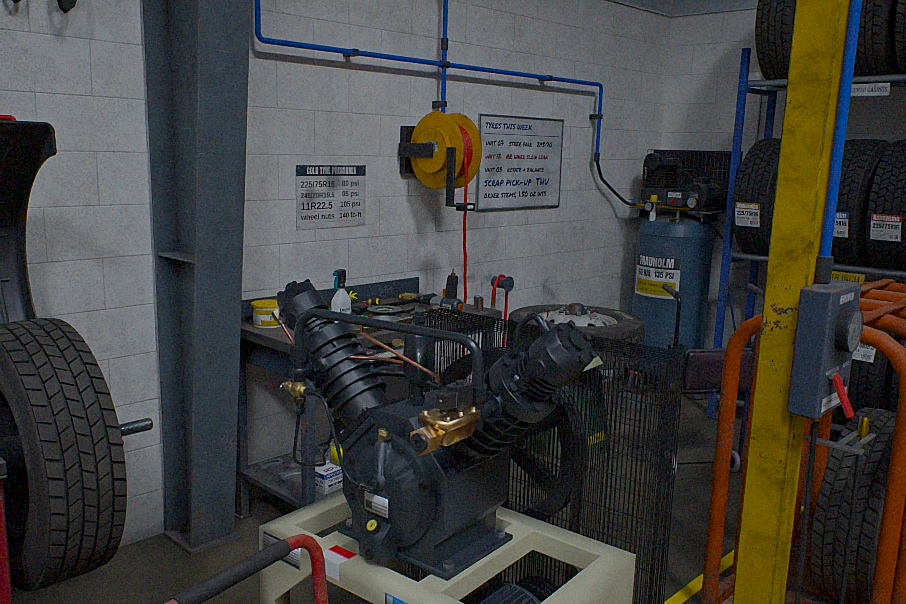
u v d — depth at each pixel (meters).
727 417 2.843
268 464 3.646
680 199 5.209
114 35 3.027
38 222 2.936
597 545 2.060
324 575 1.549
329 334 2.038
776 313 1.944
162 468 3.449
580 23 5.064
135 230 3.201
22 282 2.790
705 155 5.583
